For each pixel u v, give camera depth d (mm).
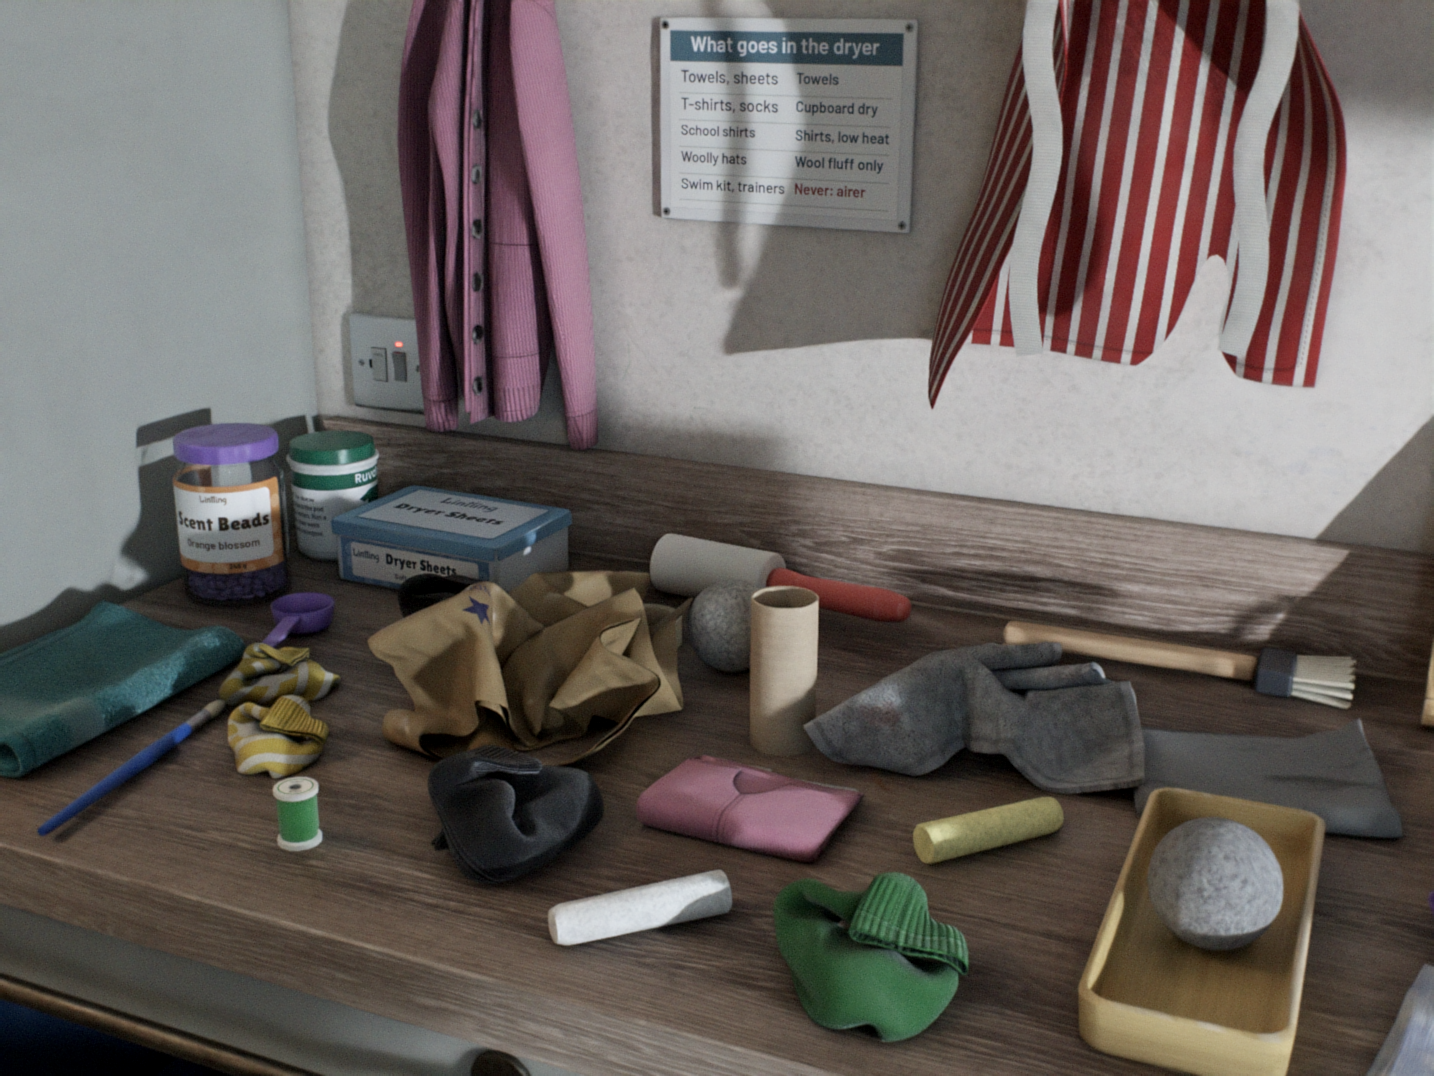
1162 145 1158
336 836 964
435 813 991
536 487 1454
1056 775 1029
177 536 1405
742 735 1096
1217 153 1156
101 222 1282
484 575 1314
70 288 1262
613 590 1169
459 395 1485
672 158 1326
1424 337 1139
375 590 1359
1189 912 818
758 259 1328
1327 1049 772
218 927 896
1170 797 958
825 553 1354
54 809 994
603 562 1428
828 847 953
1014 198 1106
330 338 1527
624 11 1316
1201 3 1126
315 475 1399
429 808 997
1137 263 1189
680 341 1378
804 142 1277
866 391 1321
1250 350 1181
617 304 1392
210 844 954
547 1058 823
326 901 895
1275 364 1175
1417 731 1106
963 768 1051
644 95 1329
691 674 1194
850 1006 776
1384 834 960
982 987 819
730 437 1383
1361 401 1168
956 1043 776
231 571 1307
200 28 1351
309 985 879
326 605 1288
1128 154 1166
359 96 1440
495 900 896
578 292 1356
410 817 986
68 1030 1264
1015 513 1277
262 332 1470
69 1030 1265
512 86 1325
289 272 1492
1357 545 1191
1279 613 1214
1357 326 1155
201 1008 954
